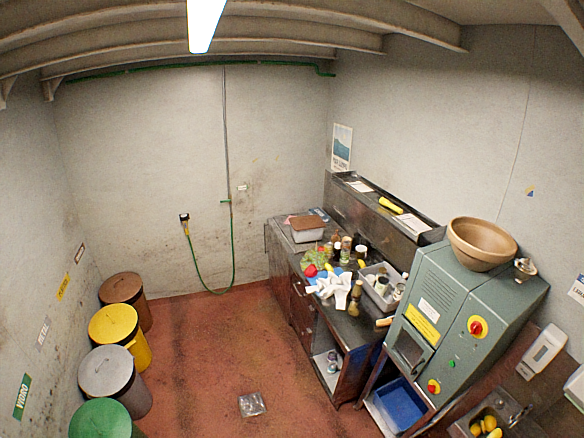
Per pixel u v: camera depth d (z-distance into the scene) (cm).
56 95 139.0
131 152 182.4
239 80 189.7
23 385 71.1
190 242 228.0
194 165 206.9
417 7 79.6
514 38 68.8
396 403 146.7
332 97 215.1
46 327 108.0
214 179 218.4
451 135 113.3
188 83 177.0
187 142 196.7
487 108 91.0
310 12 69.3
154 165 194.1
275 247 234.6
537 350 68.4
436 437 129.9
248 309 257.7
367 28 129.8
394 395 152.6
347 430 148.0
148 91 168.1
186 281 251.3
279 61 183.4
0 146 86.1
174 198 212.2
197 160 206.0
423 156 134.1
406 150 146.1
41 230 125.1
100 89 152.5
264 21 116.2
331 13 69.0
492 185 96.4
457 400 111.5
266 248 268.5
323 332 179.5
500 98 83.8
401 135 147.6
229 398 169.7
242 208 239.7
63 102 143.7
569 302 63.7
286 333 232.0
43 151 132.3
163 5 52.8
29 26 40.7
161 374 180.4
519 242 86.1
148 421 141.4
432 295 90.4
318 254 194.9
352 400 170.1
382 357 127.3
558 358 64.6
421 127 131.2
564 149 62.8
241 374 190.3
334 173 193.2
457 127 108.9
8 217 92.5
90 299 179.2
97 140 167.3
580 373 47.8
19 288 93.0
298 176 246.0
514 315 61.9
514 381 83.4
